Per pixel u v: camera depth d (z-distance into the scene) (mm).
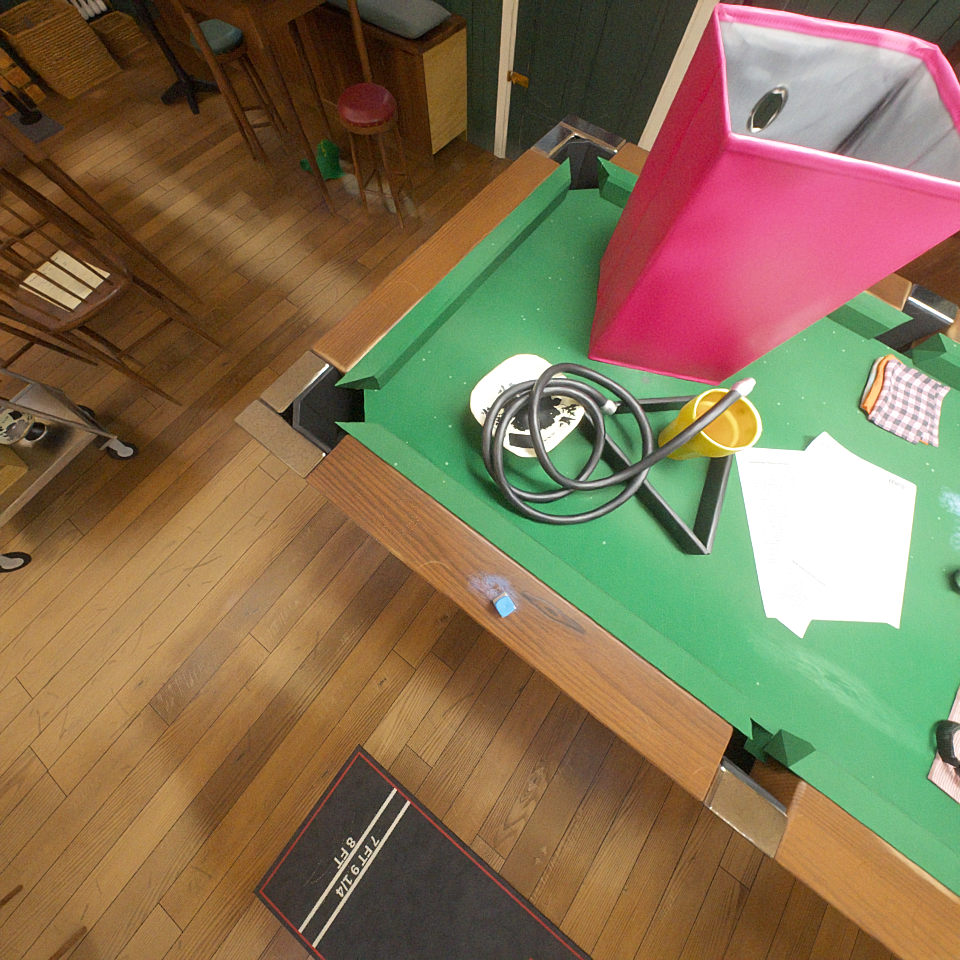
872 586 397
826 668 370
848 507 426
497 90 1526
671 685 327
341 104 1189
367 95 1207
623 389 415
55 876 870
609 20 1136
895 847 291
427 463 391
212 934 846
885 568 404
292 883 880
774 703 359
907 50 269
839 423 464
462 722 1006
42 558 1118
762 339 370
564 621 343
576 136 588
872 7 814
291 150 1766
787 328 349
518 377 421
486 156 1778
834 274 282
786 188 231
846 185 222
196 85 1848
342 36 1440
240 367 1356
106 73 1939
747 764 495
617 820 941
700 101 268
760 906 886
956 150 240
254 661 1042
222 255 1534
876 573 401
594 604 349
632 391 471
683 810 950
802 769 308
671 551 406
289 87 1864
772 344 375
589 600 350
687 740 314
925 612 390
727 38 287
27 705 989
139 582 1103
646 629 343
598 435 396
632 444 447
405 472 388
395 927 858
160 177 1689
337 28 1424
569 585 354
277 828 918
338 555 1143
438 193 1683
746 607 388
